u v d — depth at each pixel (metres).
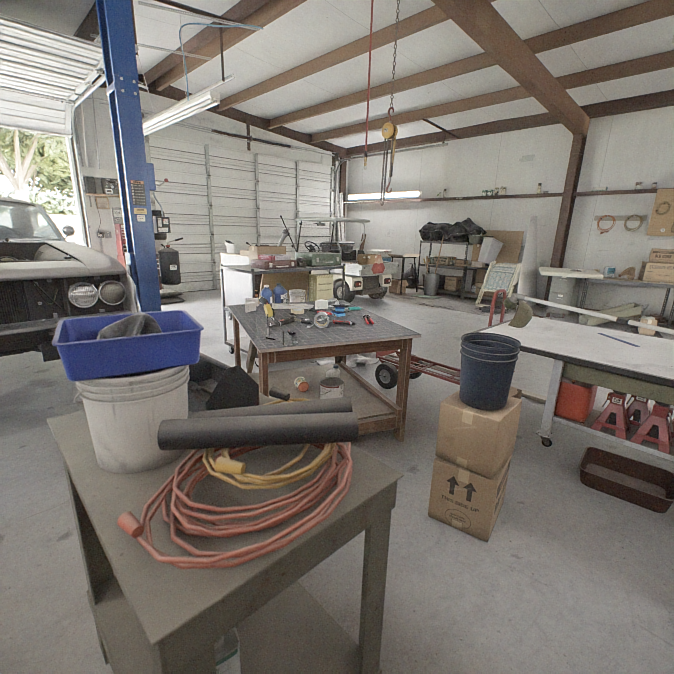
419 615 1.478
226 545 0.678
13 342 2.310
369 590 0.929
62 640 1.354
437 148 9.106
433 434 2.800
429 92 6.766
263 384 2.165
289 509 0.725
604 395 3.571
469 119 7.860
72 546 1.747
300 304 3.239
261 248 4.238
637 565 1.730
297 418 0.789
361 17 4.824
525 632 1.426
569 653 1.358
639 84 5.837
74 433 1.022
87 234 6.943
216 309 6.772
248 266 4.179
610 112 6.518
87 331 0.936
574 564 1.726
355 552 1.758
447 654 1.344
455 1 3.690
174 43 5.819
